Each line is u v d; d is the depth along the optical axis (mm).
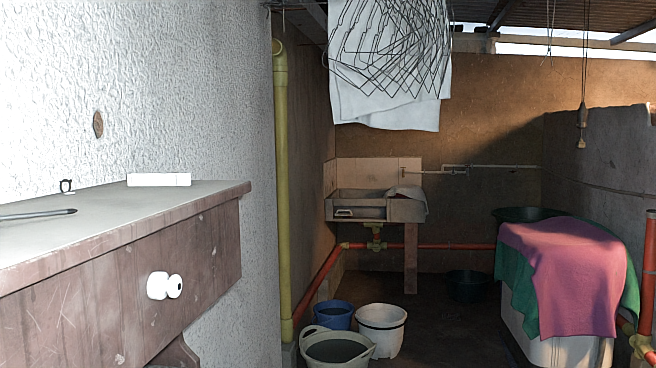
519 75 4174
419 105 1790
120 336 508
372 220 3916
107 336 486
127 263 521
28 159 682
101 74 846
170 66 1094
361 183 4522
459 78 4261
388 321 3067
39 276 369
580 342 2368
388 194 4003
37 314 392
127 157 928
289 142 2795
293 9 2050
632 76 4025
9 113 648
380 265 4615
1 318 356
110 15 869
